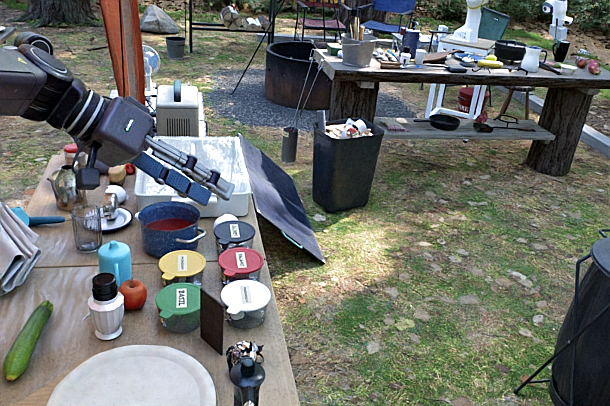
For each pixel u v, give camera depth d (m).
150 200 1.505
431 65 3.646
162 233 1.331
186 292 1.170
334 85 3.775
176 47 6.314
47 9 7.256
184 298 1.152
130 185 1.695
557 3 3.984
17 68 0.601
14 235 1.238
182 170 0.755
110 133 0.694
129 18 2.089
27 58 0.651
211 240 1.462
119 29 2.156
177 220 1.465
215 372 1.056
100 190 1.651
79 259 1.337
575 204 3.883
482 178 4.138
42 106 0.678
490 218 3.585
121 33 2.094
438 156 4.446
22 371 0.996
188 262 1.267
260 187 3.073
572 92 4.022
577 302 1.916
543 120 4.250
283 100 5.206
